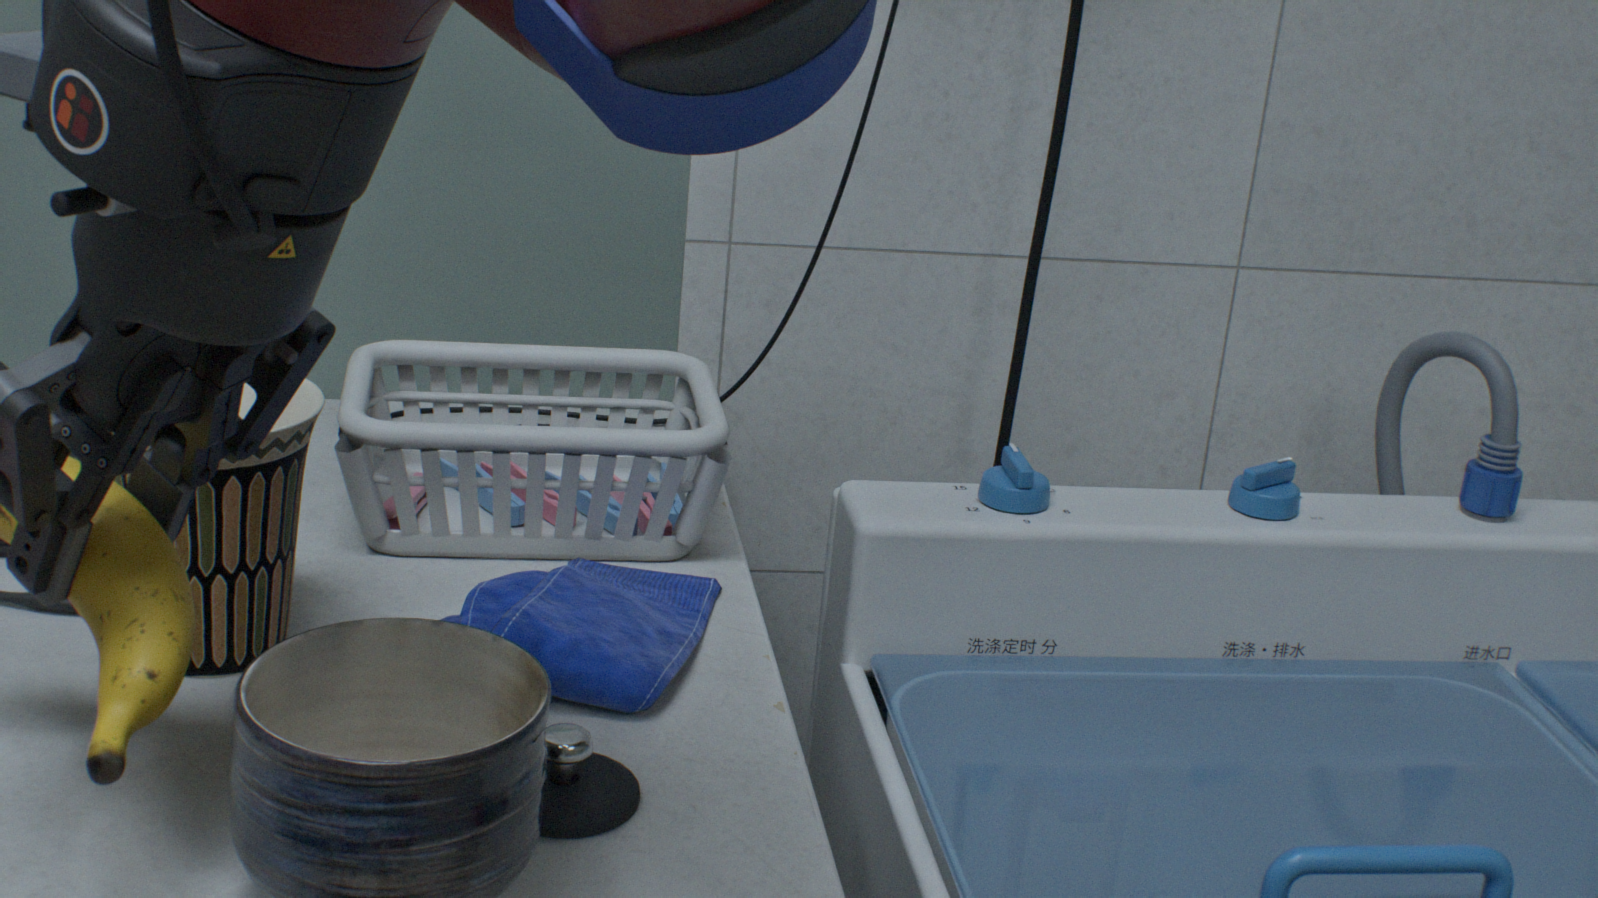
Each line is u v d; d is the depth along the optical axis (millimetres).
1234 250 1144
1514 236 1167
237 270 578
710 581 896
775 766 758
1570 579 1070
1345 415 1192
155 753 726
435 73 1045
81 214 590
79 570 653
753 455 1144
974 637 1028
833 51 465
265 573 777
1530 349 1195
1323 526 1047
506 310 1096
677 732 776
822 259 1109
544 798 705
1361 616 1058
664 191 1086
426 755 689
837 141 1086
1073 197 1118
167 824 683
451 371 1104
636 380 1122
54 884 644
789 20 428
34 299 1055
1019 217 1117
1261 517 1047
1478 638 1074
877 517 1004
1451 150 1142
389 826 591
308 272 598
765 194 1091
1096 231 1127
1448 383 1195
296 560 894
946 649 1028
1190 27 1093
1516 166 1151
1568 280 1183
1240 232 1140
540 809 638
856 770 978
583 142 1069
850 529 1013
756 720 791
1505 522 1077
